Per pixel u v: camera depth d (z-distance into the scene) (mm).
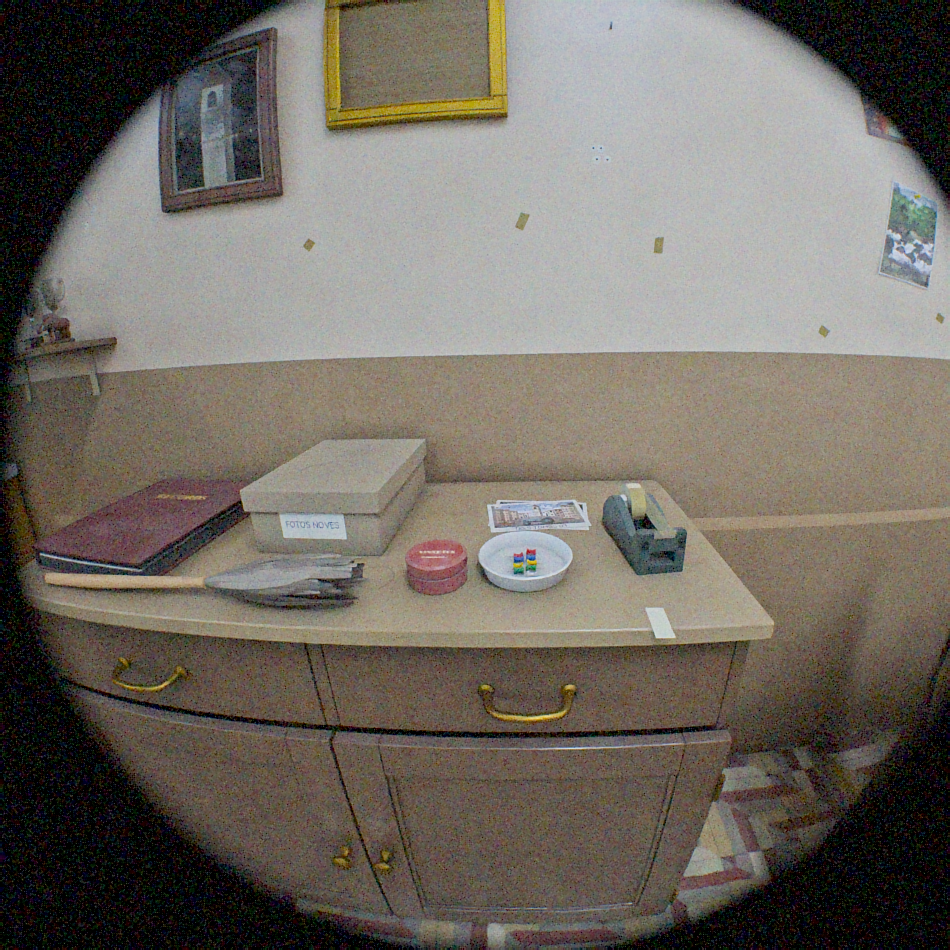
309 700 510
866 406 788
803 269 720
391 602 479
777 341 759
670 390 790
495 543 570
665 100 649
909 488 835
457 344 775
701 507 856
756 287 733
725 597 471
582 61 635
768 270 724
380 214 714
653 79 640
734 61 623
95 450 851
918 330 741
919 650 963
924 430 798
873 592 910
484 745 508
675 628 428
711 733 507
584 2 604
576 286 742
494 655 481
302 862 618
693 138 666
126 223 715
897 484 833
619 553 571
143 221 715
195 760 547
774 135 657
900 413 789
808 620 932
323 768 525
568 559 518
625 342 767
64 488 881
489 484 824
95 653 509
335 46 610
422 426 820
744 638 429
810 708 1014
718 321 752
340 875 619
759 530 868
